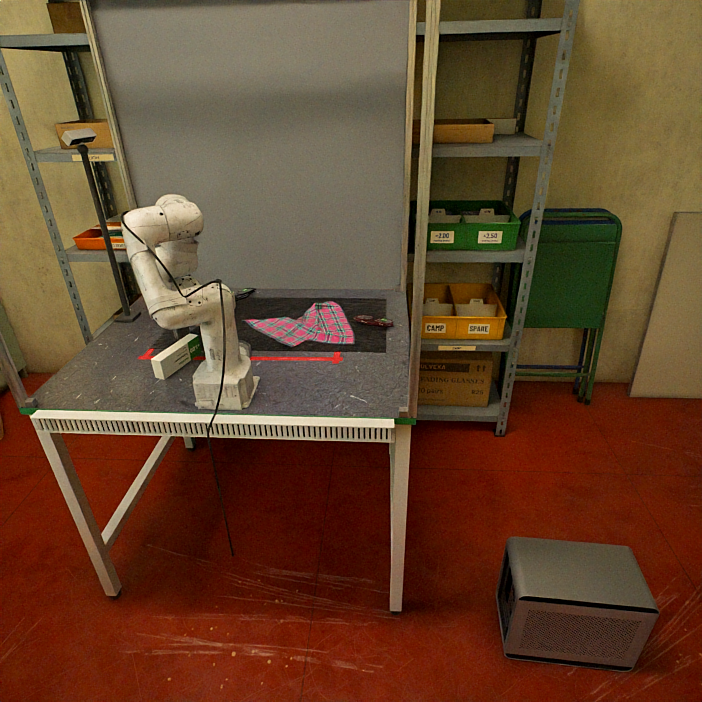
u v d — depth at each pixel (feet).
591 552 4.336
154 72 4.793
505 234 5.853
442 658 4.483
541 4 5.707
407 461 3.847
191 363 4.352
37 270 8.012
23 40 5.068
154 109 4.959
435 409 7.196
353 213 5.336
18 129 5.495
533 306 7.165
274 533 5.748
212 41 4.629
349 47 4.575
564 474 6.482
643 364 7.699
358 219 5.364
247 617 4.863
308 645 4.611
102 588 5.175
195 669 4.446
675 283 7.129
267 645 4.619
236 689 4.293
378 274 5.663
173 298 3.306
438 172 6.858
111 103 4.937
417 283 3.074
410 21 4.387
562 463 6.663
